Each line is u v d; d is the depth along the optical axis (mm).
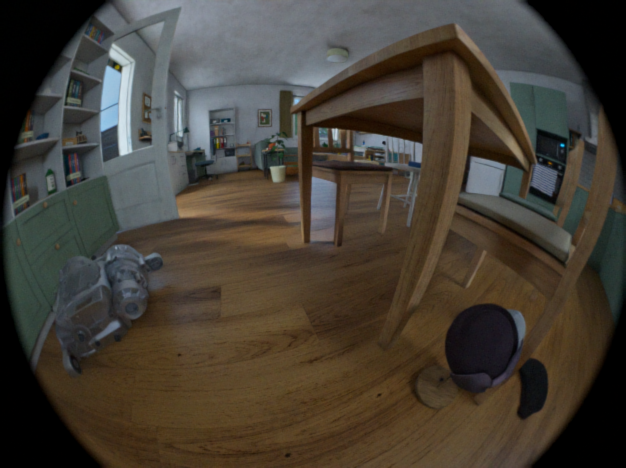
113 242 1010
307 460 201
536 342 146
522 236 220
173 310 559
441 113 205
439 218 266
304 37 2010
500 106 234
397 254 973
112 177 975
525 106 1013
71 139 353
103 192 829
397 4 901
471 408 235
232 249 1001
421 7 808
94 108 500
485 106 236
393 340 447
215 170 4600
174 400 270
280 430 268
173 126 2975
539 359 234
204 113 4006
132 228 1249
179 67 2098
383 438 238
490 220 292
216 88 3790
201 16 929
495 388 206
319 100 569
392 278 788
